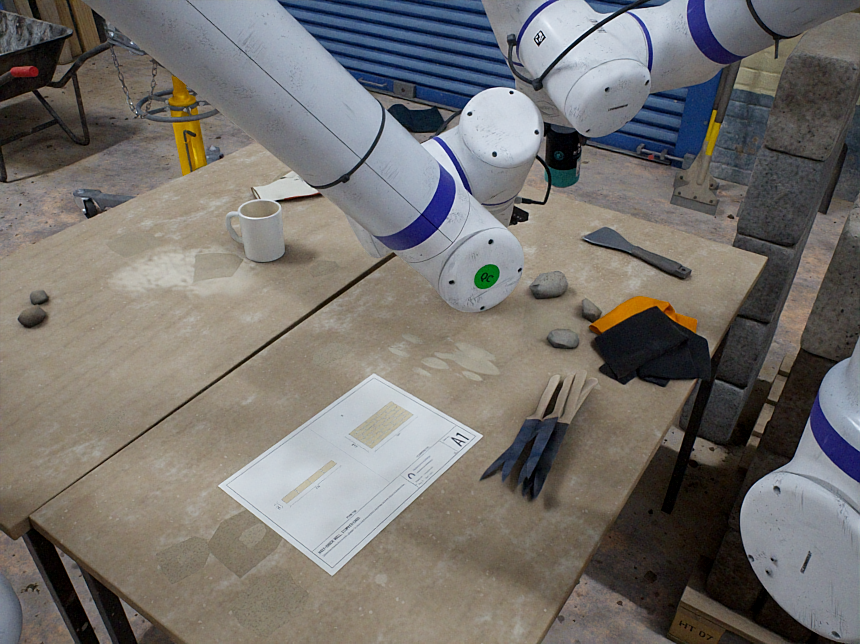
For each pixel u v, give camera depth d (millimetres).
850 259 1025
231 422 1048
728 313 1288
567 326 1247
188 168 2869
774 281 1742
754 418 2162
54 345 1183
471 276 753
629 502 1899
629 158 3670
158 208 1567
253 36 548
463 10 3849
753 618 1477
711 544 1622
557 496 949
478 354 1183
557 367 1160
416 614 810
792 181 1610
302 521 909
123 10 510
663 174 3525
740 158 3390
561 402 1048
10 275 1347
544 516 923
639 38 830
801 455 653
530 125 845
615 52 791
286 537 889
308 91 588
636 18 840
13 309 1261
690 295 1332
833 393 610
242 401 1084
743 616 1480
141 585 833
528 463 943
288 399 1089
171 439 1019
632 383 1132
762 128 3272
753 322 1827
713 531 1651
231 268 1378
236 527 900
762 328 1824
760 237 1711
